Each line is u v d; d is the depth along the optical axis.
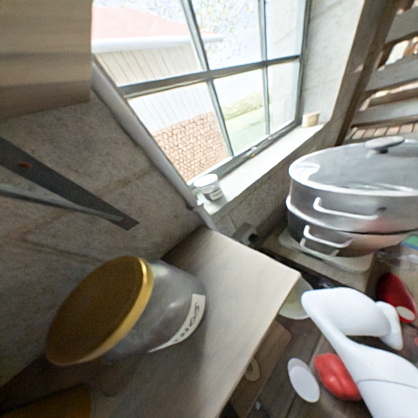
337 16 0.461
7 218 0.126
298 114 0.733
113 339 0.079
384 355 0.150
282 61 0.495
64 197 0.142
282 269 0.183
